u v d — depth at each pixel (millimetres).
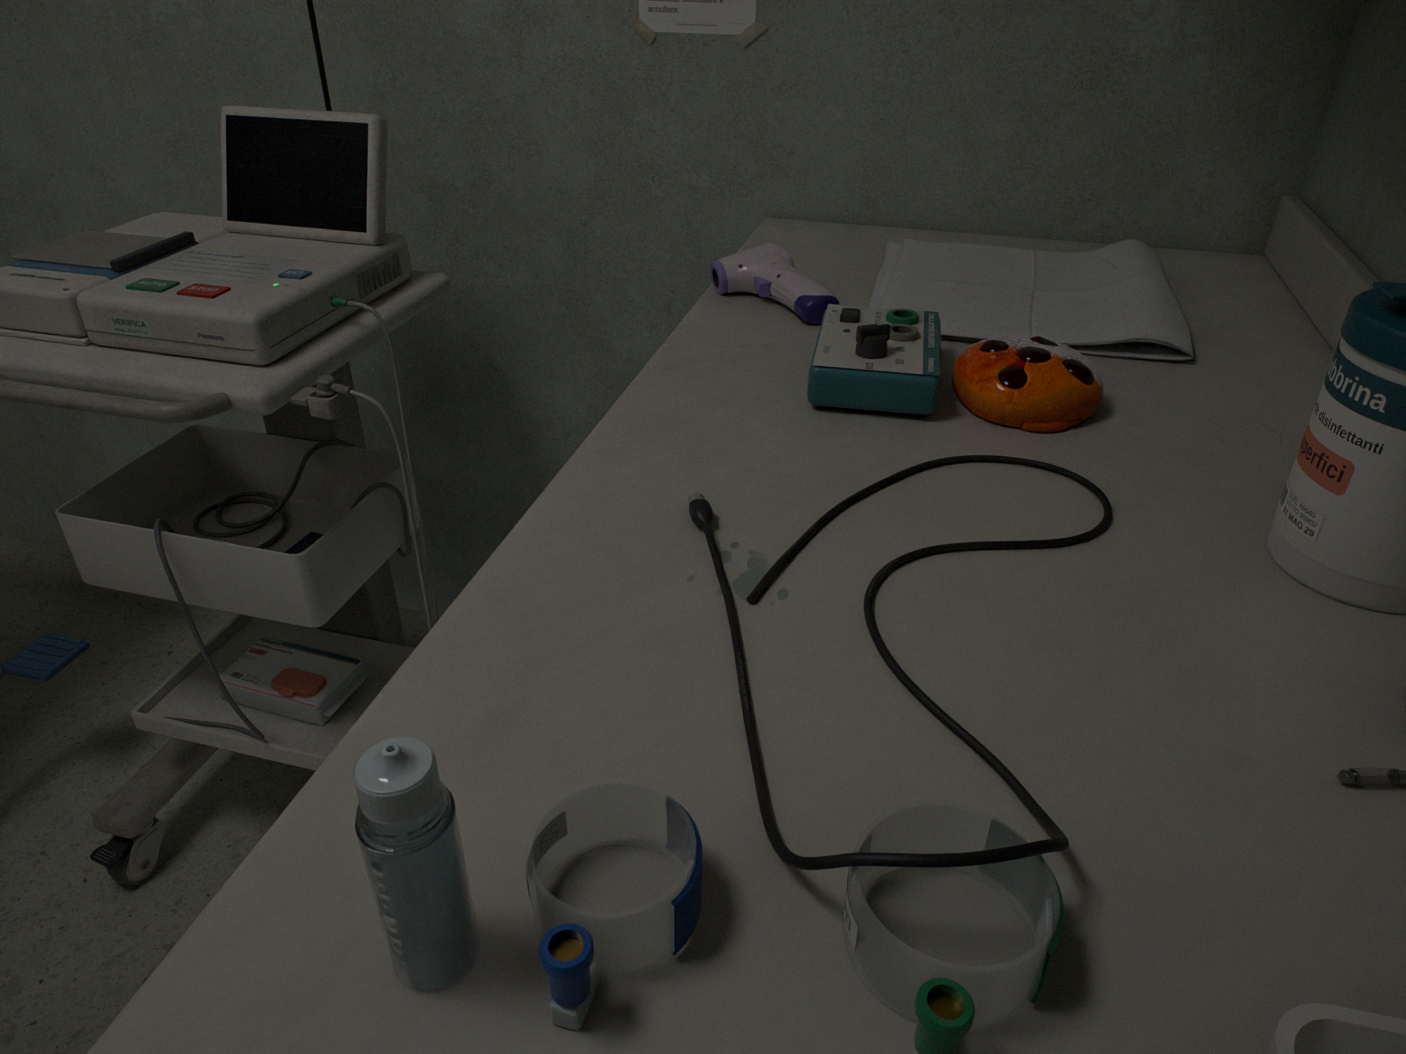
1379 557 553
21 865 1501
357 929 392
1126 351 895
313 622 1187
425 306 1240
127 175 1541
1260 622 562
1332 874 416
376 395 1633
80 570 1257
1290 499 594
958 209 1229
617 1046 352
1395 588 559
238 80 1405
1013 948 386
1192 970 378
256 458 1421
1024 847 369
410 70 1328
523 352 1512
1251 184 1127
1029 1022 360
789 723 492
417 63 1320
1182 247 1182
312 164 1171
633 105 1271
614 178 1329
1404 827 437
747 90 1224
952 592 586
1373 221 904
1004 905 403
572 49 1256
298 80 1380
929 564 611
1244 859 422
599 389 1509
